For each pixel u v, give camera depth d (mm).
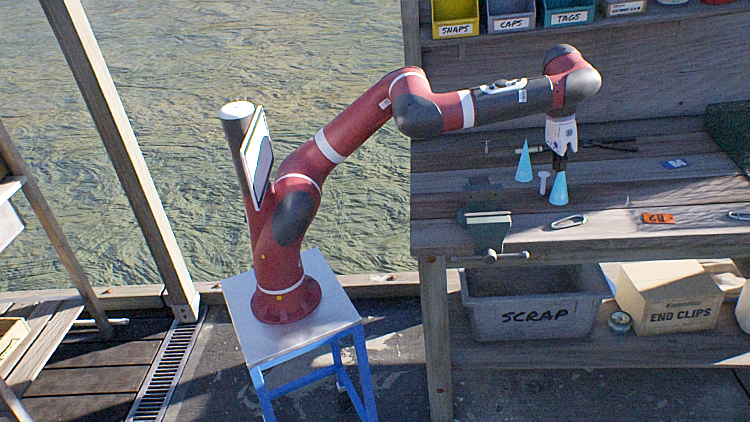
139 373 2535
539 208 1708
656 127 2021
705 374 2218
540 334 2091
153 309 2868
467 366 2045
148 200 2368
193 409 2342
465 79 2032
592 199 1716
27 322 2405
